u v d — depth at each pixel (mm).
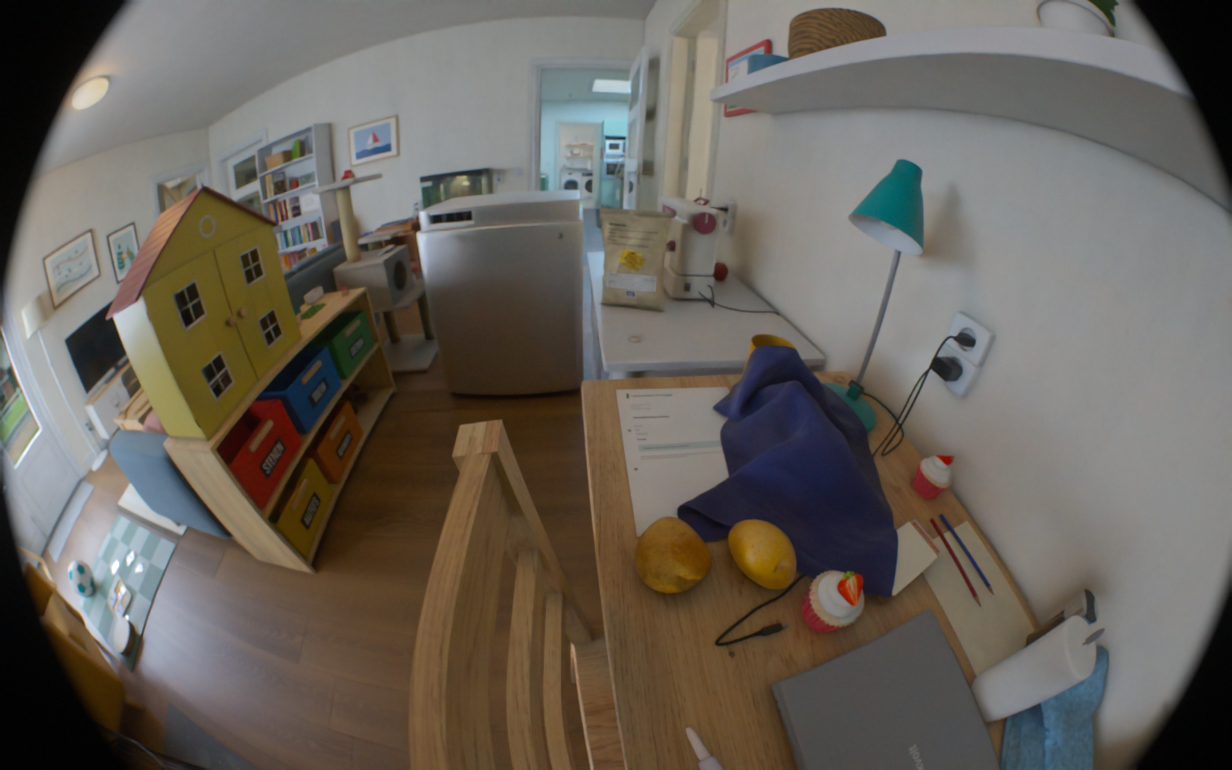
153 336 329
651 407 607
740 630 306
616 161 6972
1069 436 234
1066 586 186
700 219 892
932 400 515
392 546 1053
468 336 1581
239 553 801
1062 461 243
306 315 1168
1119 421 149
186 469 523
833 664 244
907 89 340
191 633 414
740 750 200
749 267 1223
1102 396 180
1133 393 127
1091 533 169
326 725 464
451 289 1444
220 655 437
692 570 317
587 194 9737
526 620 254
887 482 472
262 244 722
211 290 525
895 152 499
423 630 131
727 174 1295
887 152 520
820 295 845
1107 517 148
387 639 772
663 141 2108
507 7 1811
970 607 272
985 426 395
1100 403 183
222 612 571
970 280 405
